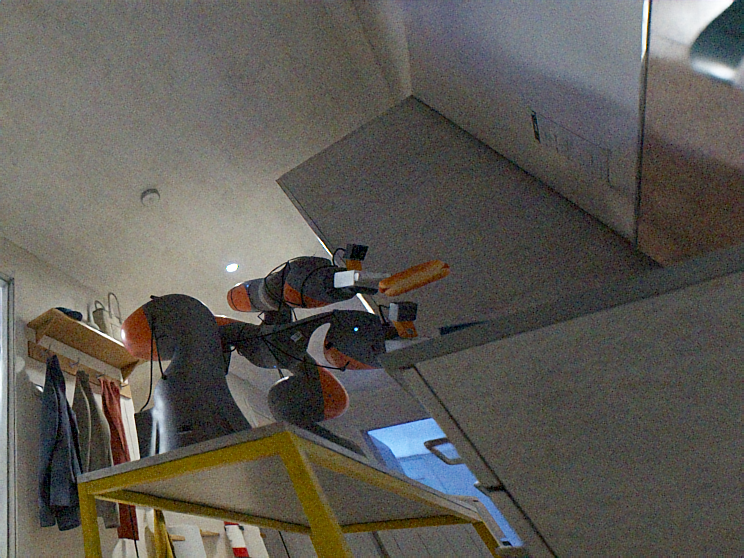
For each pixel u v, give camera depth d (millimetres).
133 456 2253
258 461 710
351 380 4300
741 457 381
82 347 2398
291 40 1680
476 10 962
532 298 1138
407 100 1615
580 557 425
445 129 1471
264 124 1979
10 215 2470
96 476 828
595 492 434
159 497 969
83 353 2455
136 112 1936
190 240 2630
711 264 434
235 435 633
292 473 552
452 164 1412
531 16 832
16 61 1756
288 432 574
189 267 2846
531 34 865
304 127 1990
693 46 314
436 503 883
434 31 1176
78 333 2270
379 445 4523
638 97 744
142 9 1596
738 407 392
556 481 455
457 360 557
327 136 2028
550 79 905
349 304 3187
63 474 1611
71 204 2396
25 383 1979
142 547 1929
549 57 864
